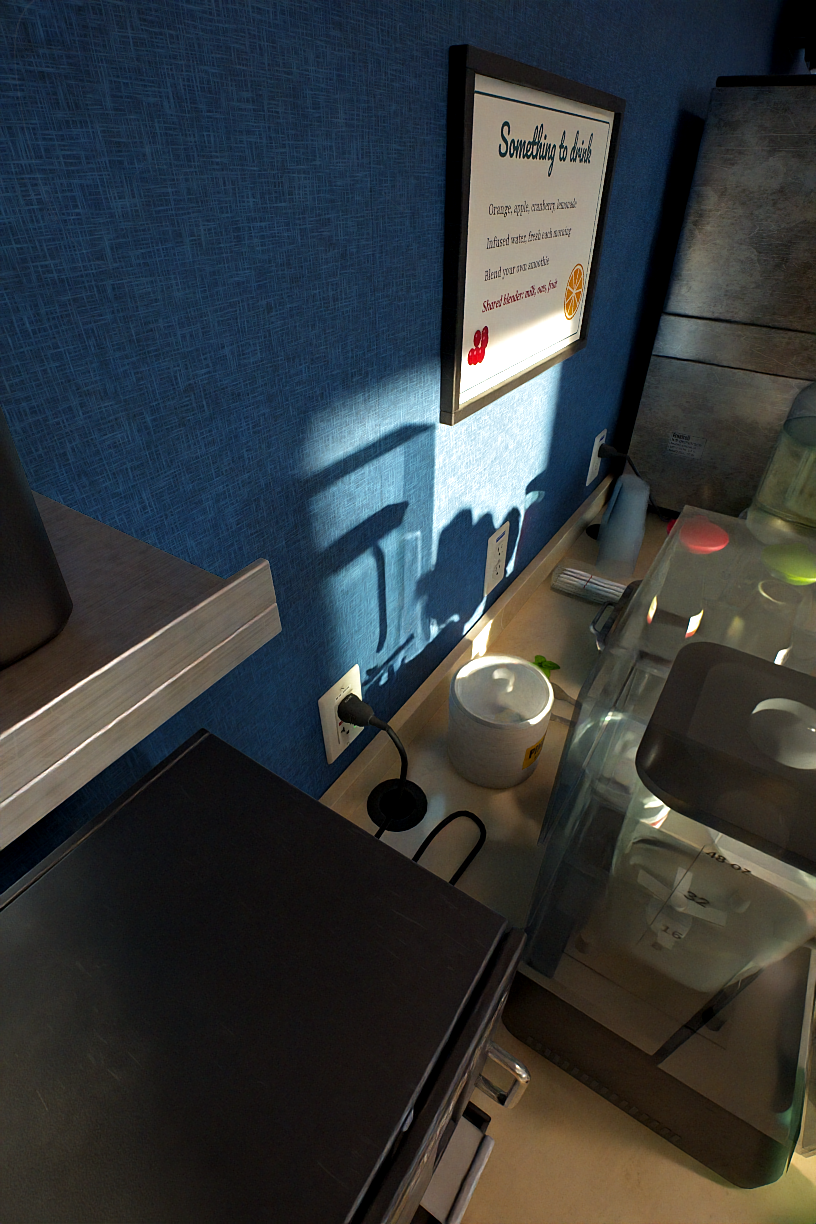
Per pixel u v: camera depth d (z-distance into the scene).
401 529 0.631
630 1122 0.489
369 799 0.753
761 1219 0.435
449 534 0.742
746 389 1.087
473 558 0.843
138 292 0.298
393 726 0.772
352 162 0.389
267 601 0.173
